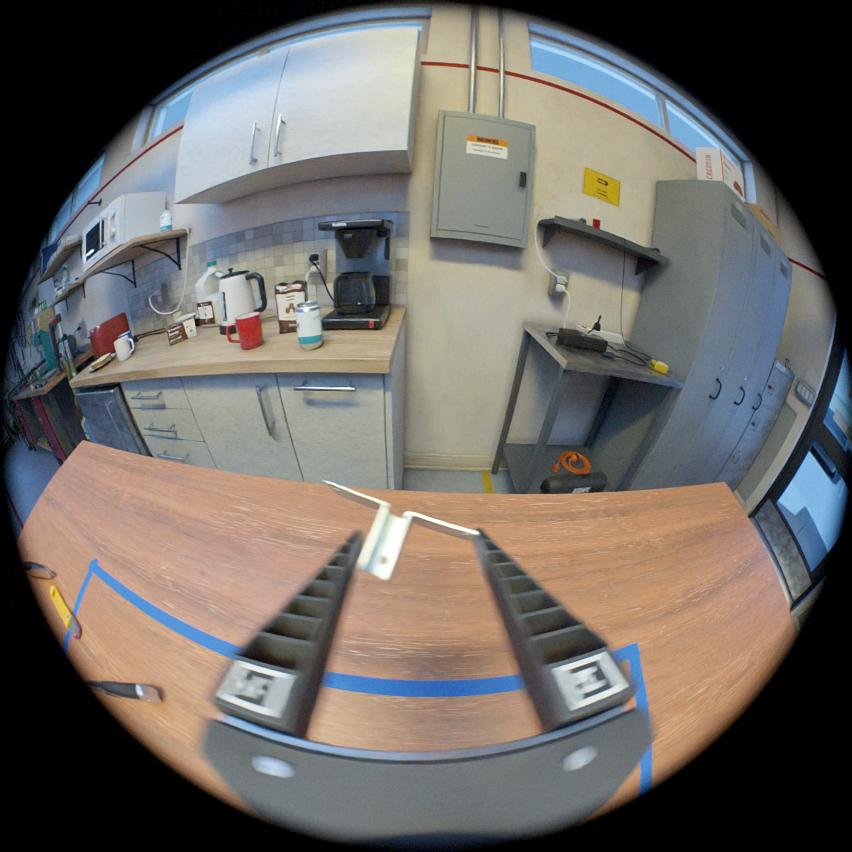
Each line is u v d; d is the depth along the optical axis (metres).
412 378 1.369
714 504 0.405
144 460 0.428
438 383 1.385
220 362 0.649
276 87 0.338
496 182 0.769
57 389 0.846
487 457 1.649
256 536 0.349
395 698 0.202
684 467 1.121
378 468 0.923
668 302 0.875
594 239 0.909
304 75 0.327
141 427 0.827
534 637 0.077
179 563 0.280
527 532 0.389
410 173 0.826
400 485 1.404
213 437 0.853
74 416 1.088
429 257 1.042
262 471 0.944
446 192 0.803
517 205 0.819
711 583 0.263
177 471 0.423
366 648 0.248
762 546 0.277
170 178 0.618
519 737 0.158
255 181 0.649
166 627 0.196
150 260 0.870
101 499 0.312
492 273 1.076
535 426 1.534
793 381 0.749
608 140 0.621
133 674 0.111
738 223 0.394
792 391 0.769
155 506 0.346
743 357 0.729
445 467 1.681
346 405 0.784
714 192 0.389
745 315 0.615
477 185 0.782
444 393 1.417
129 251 0.613
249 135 0.452
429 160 0.791
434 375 1.360
